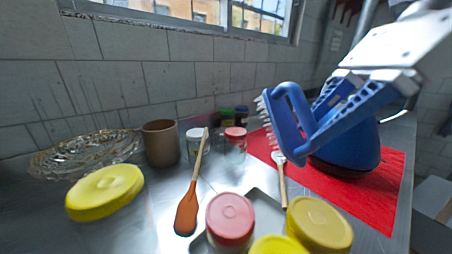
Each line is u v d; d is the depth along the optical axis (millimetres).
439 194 1001
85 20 369
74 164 331
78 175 253
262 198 325
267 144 566
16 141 358
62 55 363
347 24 1432
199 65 596
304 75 1189
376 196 333
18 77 332
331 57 1427
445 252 825
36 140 378
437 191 1025
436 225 838
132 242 255
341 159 359
